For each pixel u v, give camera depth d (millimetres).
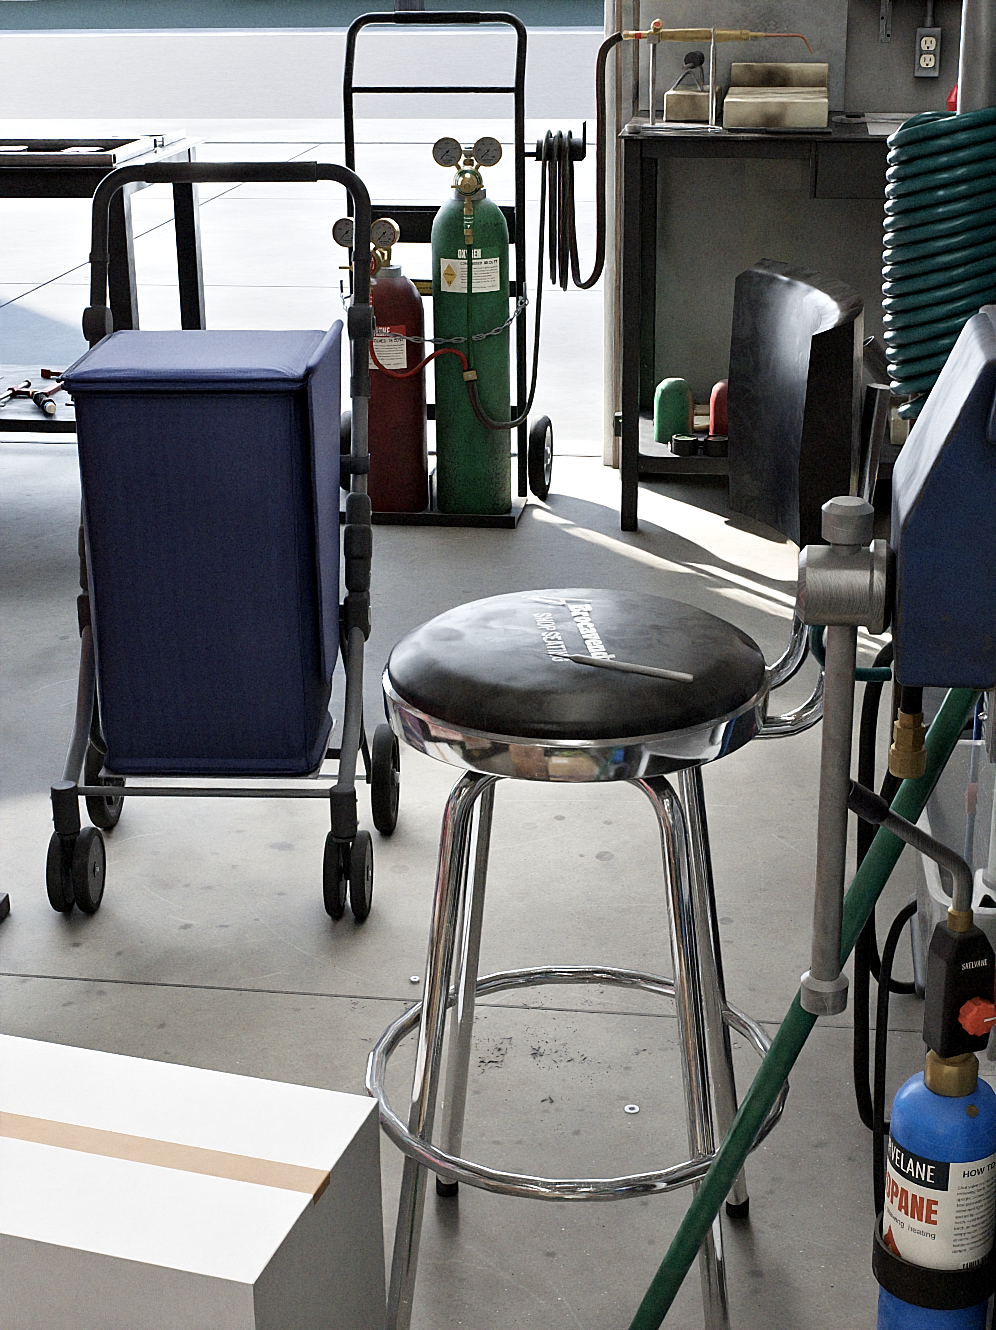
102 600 2881
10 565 4600
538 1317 2145
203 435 2779
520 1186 1895
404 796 3396
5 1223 1806
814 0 4835
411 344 4765
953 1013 1309
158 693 2913
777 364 1924
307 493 2844
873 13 4840
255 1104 1983
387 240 4614
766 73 4837
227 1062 2624
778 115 4529
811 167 4454
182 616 2870
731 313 5134
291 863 3165
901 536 1002
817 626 1256
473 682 1819
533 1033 2684
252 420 2770
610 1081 2573
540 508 4978
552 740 1771
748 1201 2303
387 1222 2303
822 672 1903
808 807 3337
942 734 1420
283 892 3073
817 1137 2451
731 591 4372
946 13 4817
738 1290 2183
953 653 1015
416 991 2790
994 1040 1588
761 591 4370
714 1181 1572
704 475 5244
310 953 2894
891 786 2568
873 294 5068
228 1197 1841
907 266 1195
